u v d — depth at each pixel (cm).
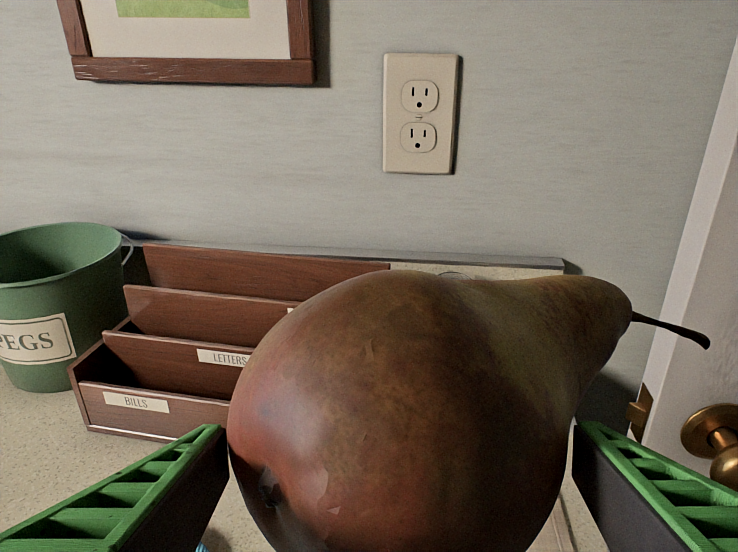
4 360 52.2
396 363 9.1
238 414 10.4
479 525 8.9
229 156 57.6
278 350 10.0
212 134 56.7
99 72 53.3
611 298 14.9
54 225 59.2
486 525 9.0
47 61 55.1
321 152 56.4
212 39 51.2
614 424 68.2
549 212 56.8
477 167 55.5
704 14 47.4
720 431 47.4
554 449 10.2
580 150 53.7
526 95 51.9
